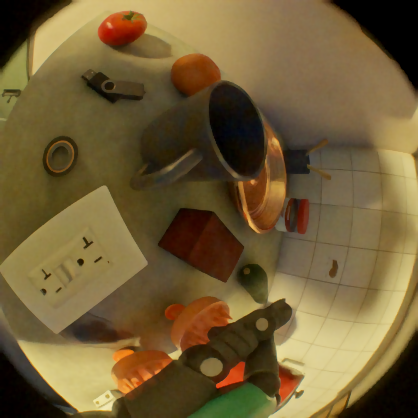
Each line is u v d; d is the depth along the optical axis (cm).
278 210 31.9
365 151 28.2
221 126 15.7
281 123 37.5
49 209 9.4
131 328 15.1
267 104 31.5
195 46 17.9
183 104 9.8
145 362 10.3
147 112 14.8
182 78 13.8
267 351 7.4
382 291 18.7
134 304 15.5
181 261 20.0
